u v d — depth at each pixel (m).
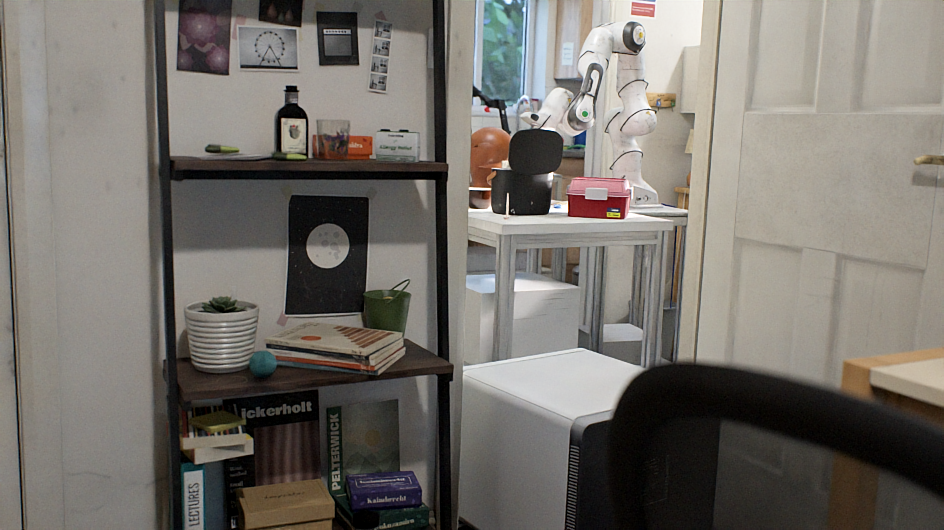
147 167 1.713
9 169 1.605
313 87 1.838
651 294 2.912
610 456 0.799
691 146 4.123
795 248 2.116
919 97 1.816
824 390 0.598
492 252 5.254
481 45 6.318
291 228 1.856
